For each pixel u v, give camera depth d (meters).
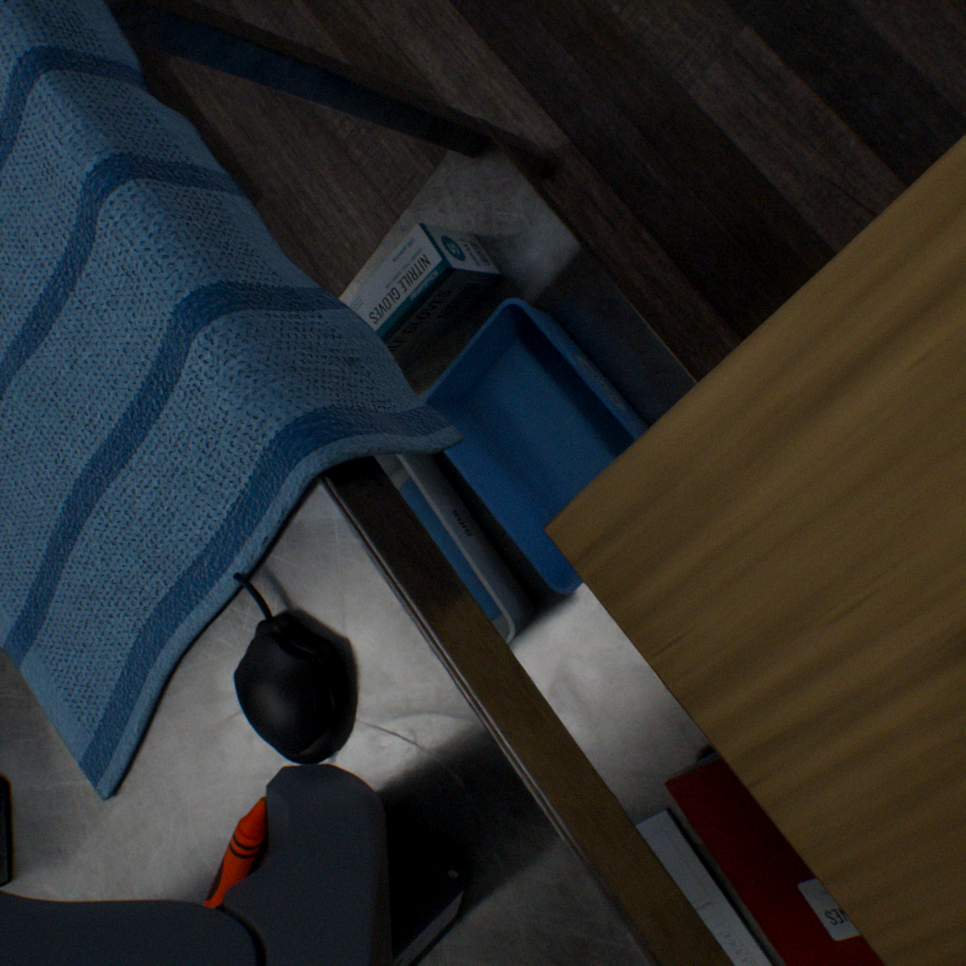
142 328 0.396
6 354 0.458
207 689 0.419
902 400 0.327
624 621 0.400
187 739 0.432
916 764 0.343
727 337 1.149
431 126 0.980
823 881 0.369
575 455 1.065
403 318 1.035
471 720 0.338
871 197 1.038
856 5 1.015
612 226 1.210
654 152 1.166
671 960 0.319
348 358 0.415
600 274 1.019
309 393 0.373
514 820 0.334
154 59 1.633
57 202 0.418
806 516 0.352
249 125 1.532
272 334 0.384
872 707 0.349
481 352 1.054
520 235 1.066
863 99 1.027
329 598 0.368
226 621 0.405
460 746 0.342
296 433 0.361
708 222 1.141
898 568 0.336
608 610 0.404
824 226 1.070
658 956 0.316
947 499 0.324
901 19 0.993
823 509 0.348
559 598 1.110
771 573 0.362
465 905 0.353
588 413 1.047
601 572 0.403
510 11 1.244
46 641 0.479
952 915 0.344
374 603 0.355
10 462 0.473
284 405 0.365
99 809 0.483
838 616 0.351
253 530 0.379
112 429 0.422
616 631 1.075
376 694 0.362
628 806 1.102
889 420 0.331
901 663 0.341
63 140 0.405
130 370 0.408
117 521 0.429
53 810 0.510
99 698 0.460
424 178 1.359
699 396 0.367
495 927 0.346
